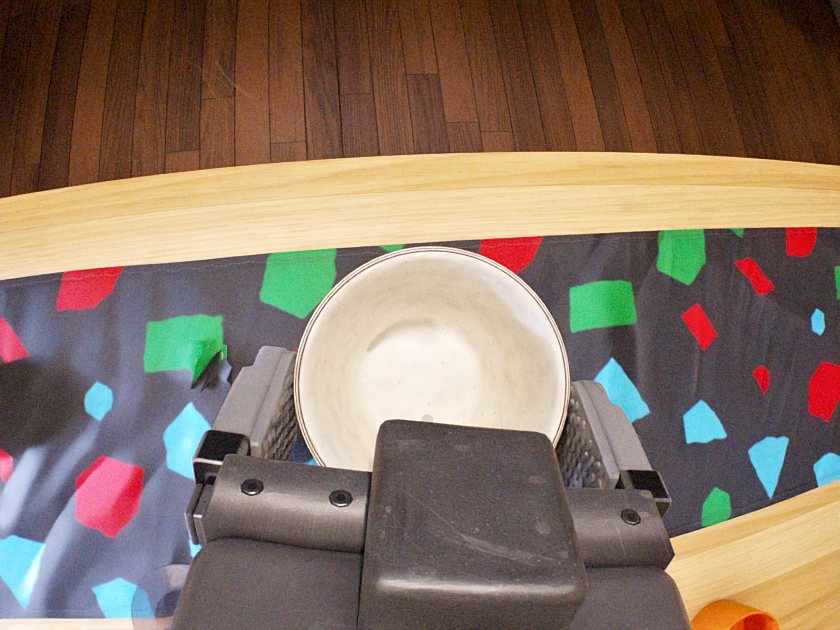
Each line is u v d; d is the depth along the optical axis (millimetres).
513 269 351
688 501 350
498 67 1331
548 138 1324
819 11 1612
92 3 1188
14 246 303
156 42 1202
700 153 1399
